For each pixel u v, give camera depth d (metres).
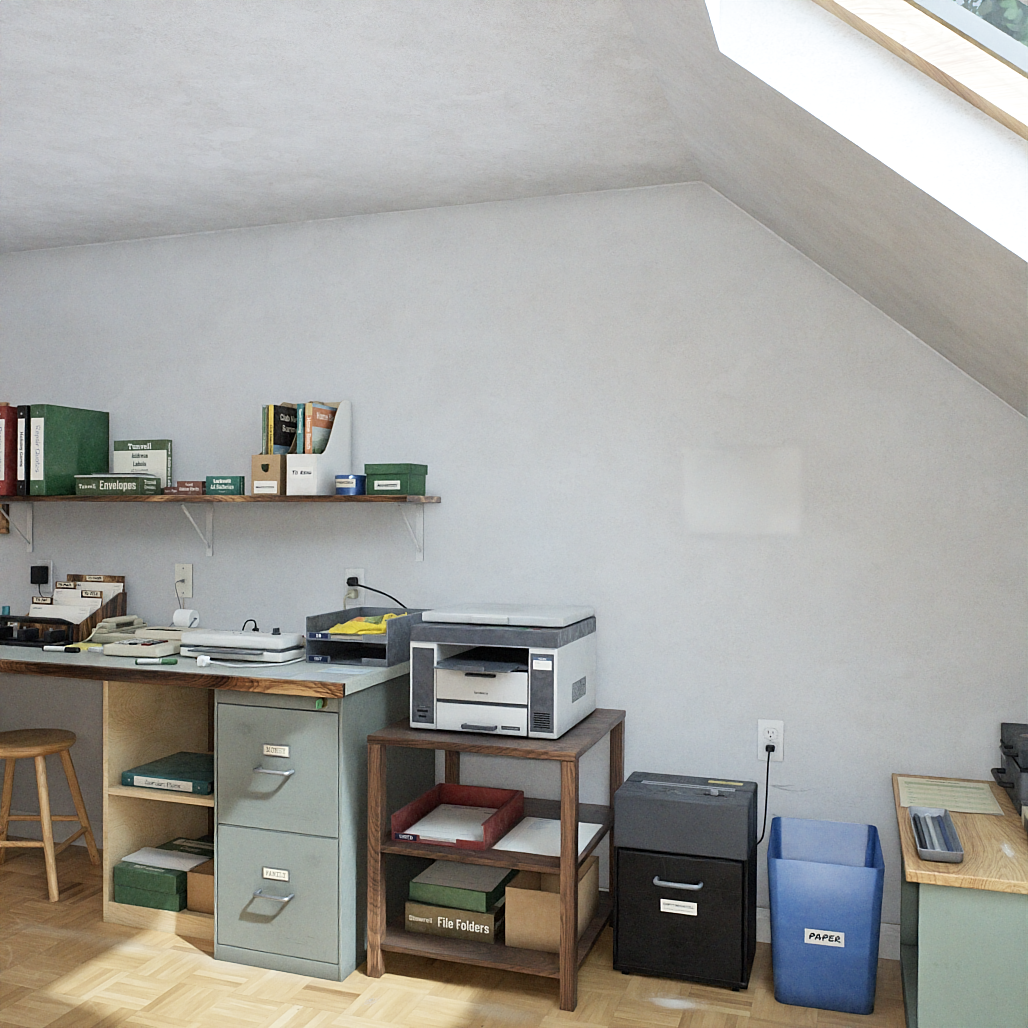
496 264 3.021
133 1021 2.299
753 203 2.606
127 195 2.974
